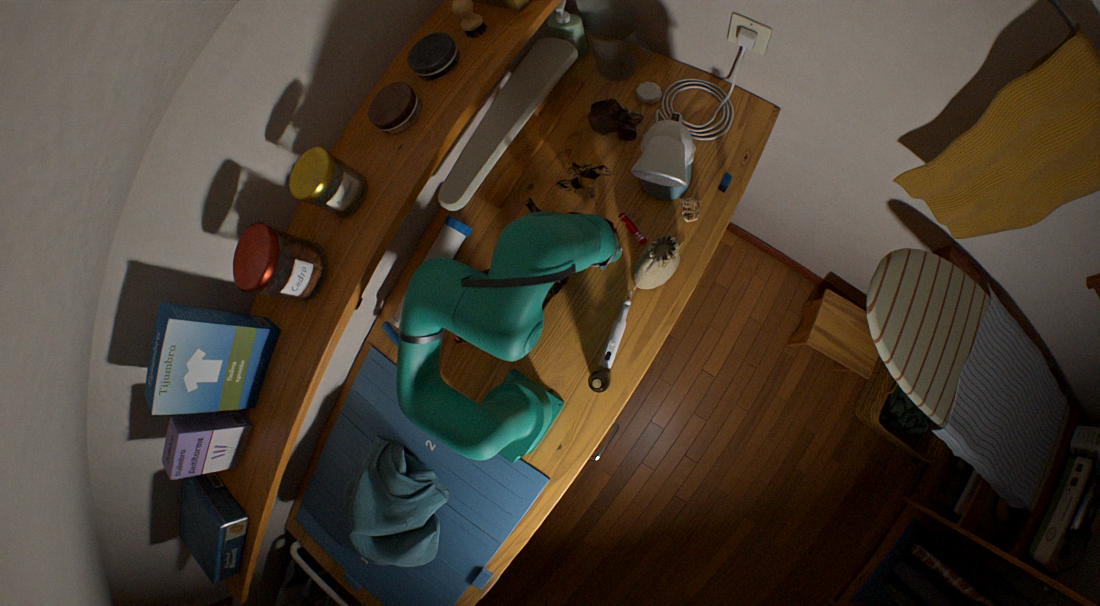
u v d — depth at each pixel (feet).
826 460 4.348
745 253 5.012
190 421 1.380
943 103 1.200
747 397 4.785
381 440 2.668
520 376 2.598
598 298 2.553
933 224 2.059
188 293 1.403
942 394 1.838
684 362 5.060
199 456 1.425
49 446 0.326
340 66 1.537
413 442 2.730
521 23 1.605
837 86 1.791
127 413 1.207
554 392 2.549
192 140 1.092
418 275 1.487
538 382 2.582
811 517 4.270
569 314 2.586
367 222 1.655
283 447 1.655
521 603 5.127
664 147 1.910
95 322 0.938
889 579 3.340
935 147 1.507
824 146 2.401
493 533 2.509
